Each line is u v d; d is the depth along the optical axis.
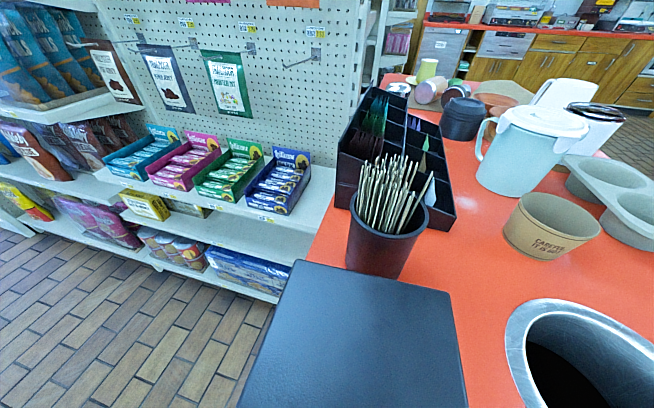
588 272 0.305
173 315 1.069
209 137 0.864
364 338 0.121
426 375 0.110
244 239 0.889
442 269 0.302
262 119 0.879
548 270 0.305
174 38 0.768
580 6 3.130
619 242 0.345
